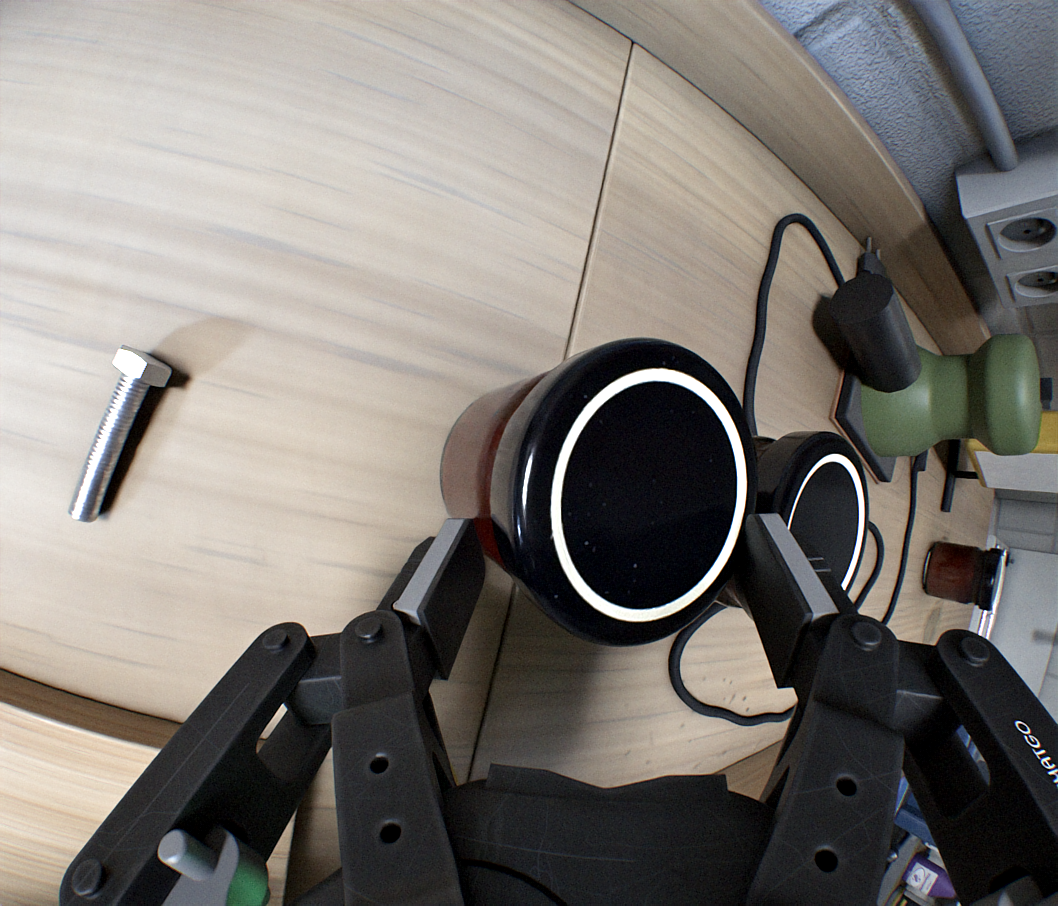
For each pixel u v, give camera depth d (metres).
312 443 0.133
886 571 0.325
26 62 0.071
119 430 0.099
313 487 0.134
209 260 0.115
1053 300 0.202
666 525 0.091
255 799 0.051
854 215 0.256
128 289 0.104
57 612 0.096
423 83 0.139
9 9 0.061
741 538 0.100
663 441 0.089
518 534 0.076
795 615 0.067
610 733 0.192
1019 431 0.169
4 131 0.074
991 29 0.099
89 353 0.100
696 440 0.093
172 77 0.099
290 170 0.123
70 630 0.098
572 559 0.081
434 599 0.082
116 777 0.090
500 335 0.159
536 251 0.163
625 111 0.180
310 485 0.134
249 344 0.123
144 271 0.106
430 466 0.151
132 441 0.108
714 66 0.182
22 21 0.065
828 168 0.225
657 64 0.189
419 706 0.056
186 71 0.101
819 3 0.134
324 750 0.070
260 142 0.117
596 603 0.083
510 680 0.168
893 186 0.213
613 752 0.194
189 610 0.117
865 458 0.278
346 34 0.124
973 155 0.172
